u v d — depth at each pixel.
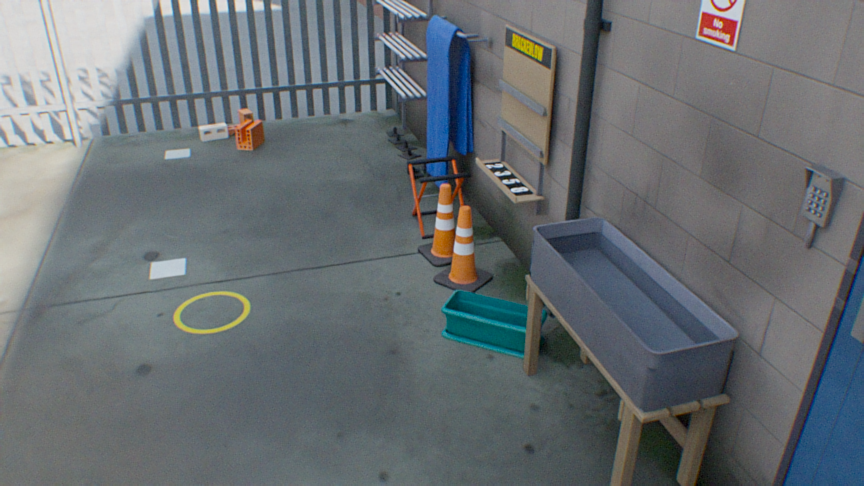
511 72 3.743
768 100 2.038
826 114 1.840
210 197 4.951
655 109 2.599
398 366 3.238
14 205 4.828
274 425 2.883
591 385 3.117
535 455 2.736
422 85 5.685
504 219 4.288
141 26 5.674
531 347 3.098
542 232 2.931
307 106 6.398
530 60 3.489
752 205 2.165
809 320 1.996
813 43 1.848
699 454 2.496
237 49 5.985
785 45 1.944
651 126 2.639
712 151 2.316
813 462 2.053
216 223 4.577
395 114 6.670
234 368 3.220
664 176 2.602
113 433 2.832
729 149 2.233
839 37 1.765
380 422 2.903
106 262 4.107
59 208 4.784
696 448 2.473
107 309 3.656
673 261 2.619
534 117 3.537
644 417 2.231
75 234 4.431
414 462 2.703
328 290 3.835
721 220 2.319
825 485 2.017
